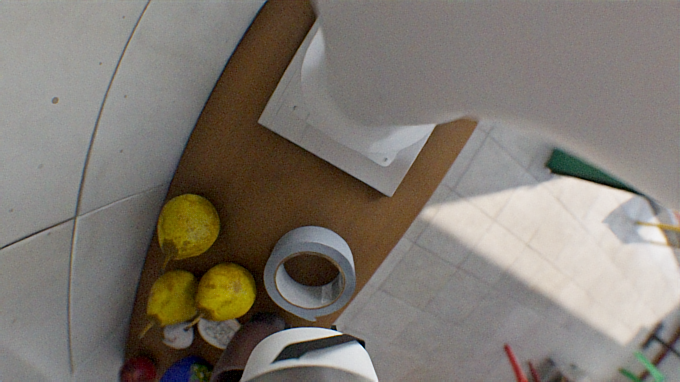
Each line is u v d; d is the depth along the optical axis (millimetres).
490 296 1294
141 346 363
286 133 270
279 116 266
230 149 287
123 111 159
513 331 1380
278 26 257
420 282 1248
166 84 192
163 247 225
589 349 1532
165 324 253
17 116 77
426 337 1346
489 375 1487
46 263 133
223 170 293
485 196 1150
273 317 331
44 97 89
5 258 92
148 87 172
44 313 140
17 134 81
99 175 165
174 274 286
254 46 261
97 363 273
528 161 1115
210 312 244
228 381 257
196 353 363
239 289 269
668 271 1401
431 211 1160
